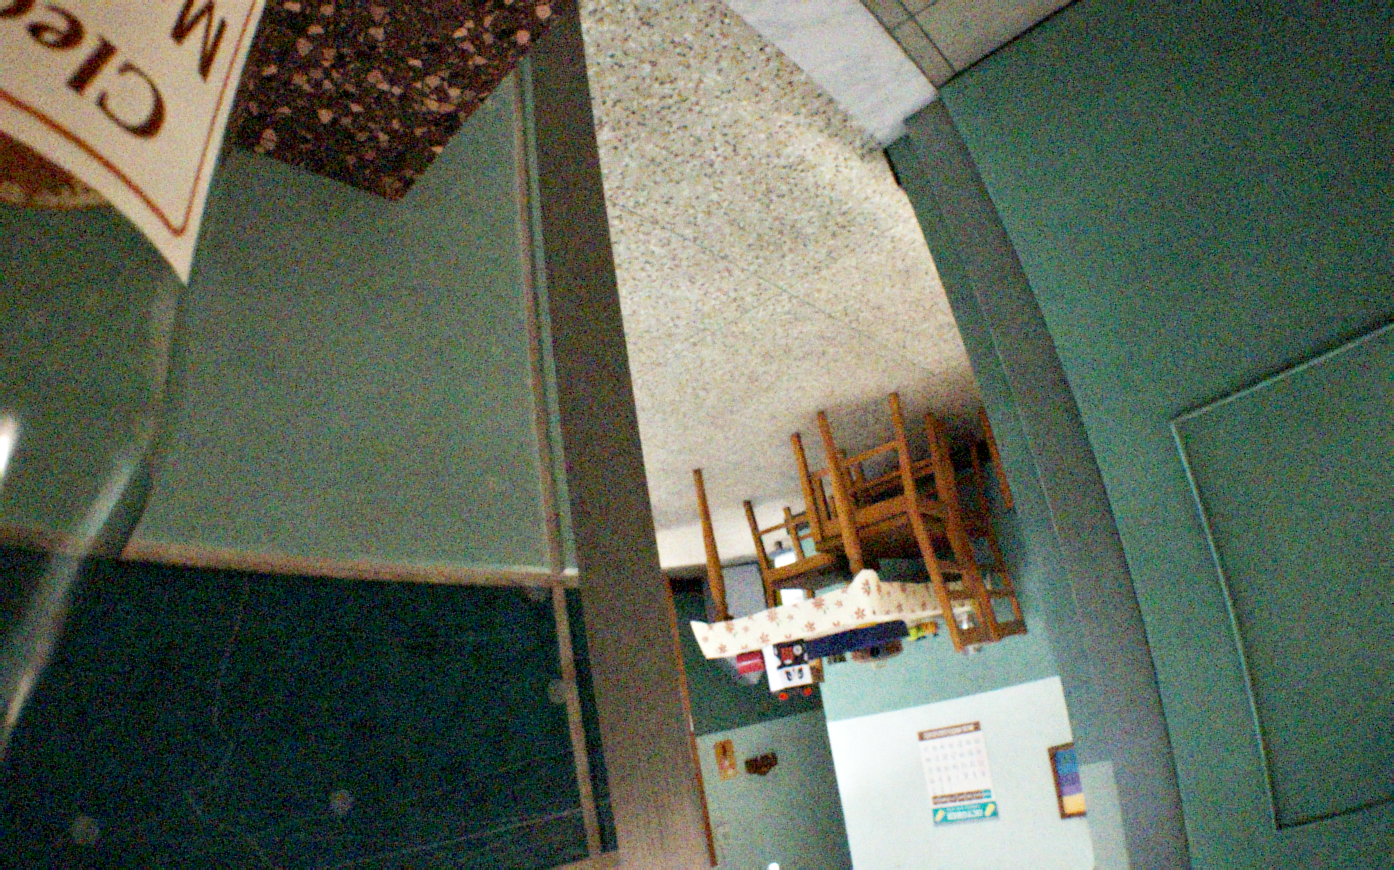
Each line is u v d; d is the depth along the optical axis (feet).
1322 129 2.253
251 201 0.478
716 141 4.058
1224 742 2.350
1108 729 2.814
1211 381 2.617
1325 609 2.148
